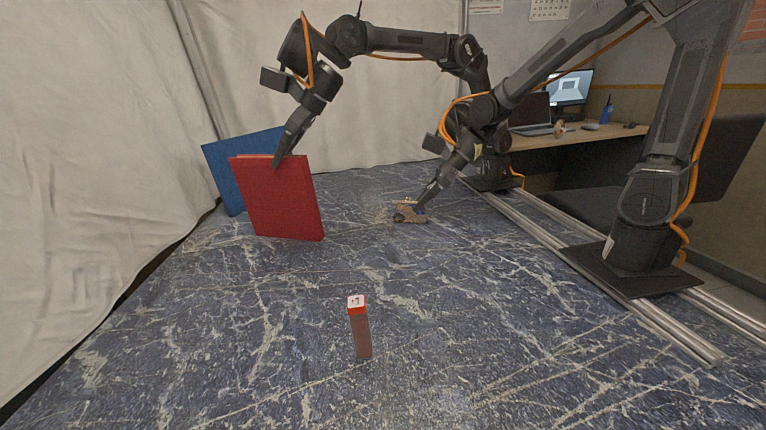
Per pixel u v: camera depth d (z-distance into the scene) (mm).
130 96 612
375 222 713
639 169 367
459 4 955
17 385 354
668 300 411
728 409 279
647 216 377
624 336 362
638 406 288
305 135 1091
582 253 488
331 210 804
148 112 677
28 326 369
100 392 347
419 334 390
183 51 855
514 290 454
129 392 344
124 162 580
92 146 519
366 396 318
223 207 891
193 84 879
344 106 1073
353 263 557
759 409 277
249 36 907
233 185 800
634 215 388
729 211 1401
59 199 442
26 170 403
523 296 440
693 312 388
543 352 351
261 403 320
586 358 339
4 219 358
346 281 507
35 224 394
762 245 1306
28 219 387
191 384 347
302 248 624
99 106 535
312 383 337
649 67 1649
